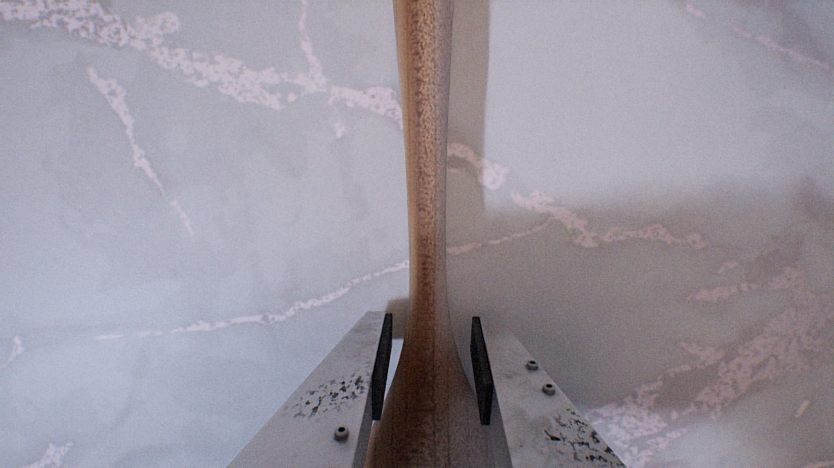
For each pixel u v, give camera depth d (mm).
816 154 141
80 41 136
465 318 141
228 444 141
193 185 138
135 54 136
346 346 113
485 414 104
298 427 85
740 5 139
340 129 138
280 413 89
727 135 140
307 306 140
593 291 141
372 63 137
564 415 90
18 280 138
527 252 140
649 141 140
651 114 139
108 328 139
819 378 143
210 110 137
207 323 139
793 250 141
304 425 85
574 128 139
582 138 139
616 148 139
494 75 138
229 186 138
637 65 139
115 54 136
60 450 140
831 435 144
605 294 141
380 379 102
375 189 139
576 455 80
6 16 135
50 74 136
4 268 138
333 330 140
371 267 139
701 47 139
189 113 137
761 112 140
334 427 85
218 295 139
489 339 118
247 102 137
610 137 139
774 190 141
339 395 94
